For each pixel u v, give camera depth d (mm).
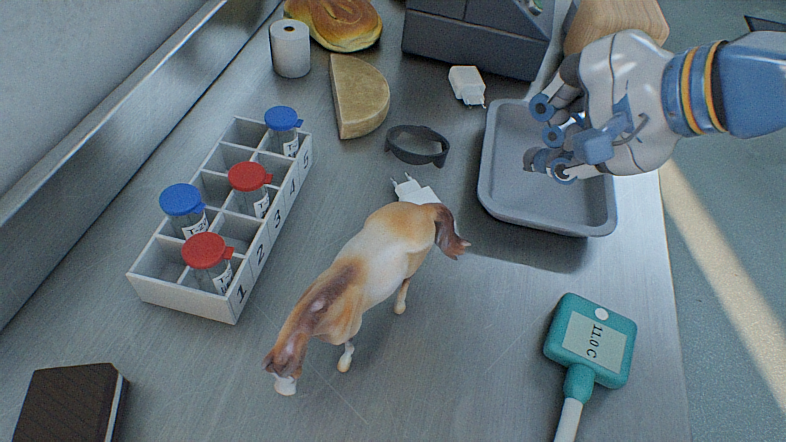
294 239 480
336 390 393
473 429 384
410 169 555
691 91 297
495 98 653
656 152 345
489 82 674
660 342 448
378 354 415
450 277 470
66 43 424
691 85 297
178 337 408
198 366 395
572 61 349
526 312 454
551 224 484
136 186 503
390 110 616
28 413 324
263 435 367
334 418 380
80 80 451
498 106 594
